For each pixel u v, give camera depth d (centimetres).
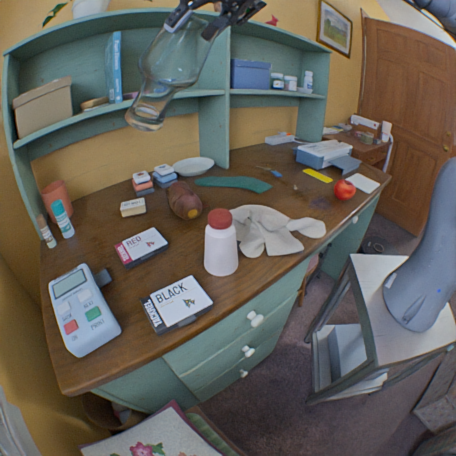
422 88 102.6
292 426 63.3
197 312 30.9
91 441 31.7
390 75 121.3
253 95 84.9
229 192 62.2
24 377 26.3
